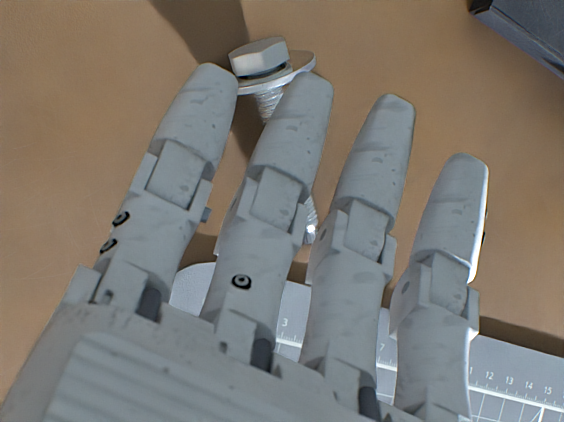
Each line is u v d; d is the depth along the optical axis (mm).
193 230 157
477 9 303
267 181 172
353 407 141
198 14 269
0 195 253
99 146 262
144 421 95
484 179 192
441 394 154
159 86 267
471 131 315
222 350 139
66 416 90
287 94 183
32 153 255
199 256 279
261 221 163
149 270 142
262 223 163
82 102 259
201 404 103
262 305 149
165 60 267
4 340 258
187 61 270
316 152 179
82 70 258
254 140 282
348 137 295
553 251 336
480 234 186
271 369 138
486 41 312
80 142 260
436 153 310
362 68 294
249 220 162
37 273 260
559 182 333
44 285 261
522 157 325
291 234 165
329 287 163
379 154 185
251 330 144
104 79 261
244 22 276
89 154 261
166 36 266
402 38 299
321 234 181
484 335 328
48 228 259
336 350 149
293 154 175
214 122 169
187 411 100
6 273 256
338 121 293
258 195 169
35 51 252
